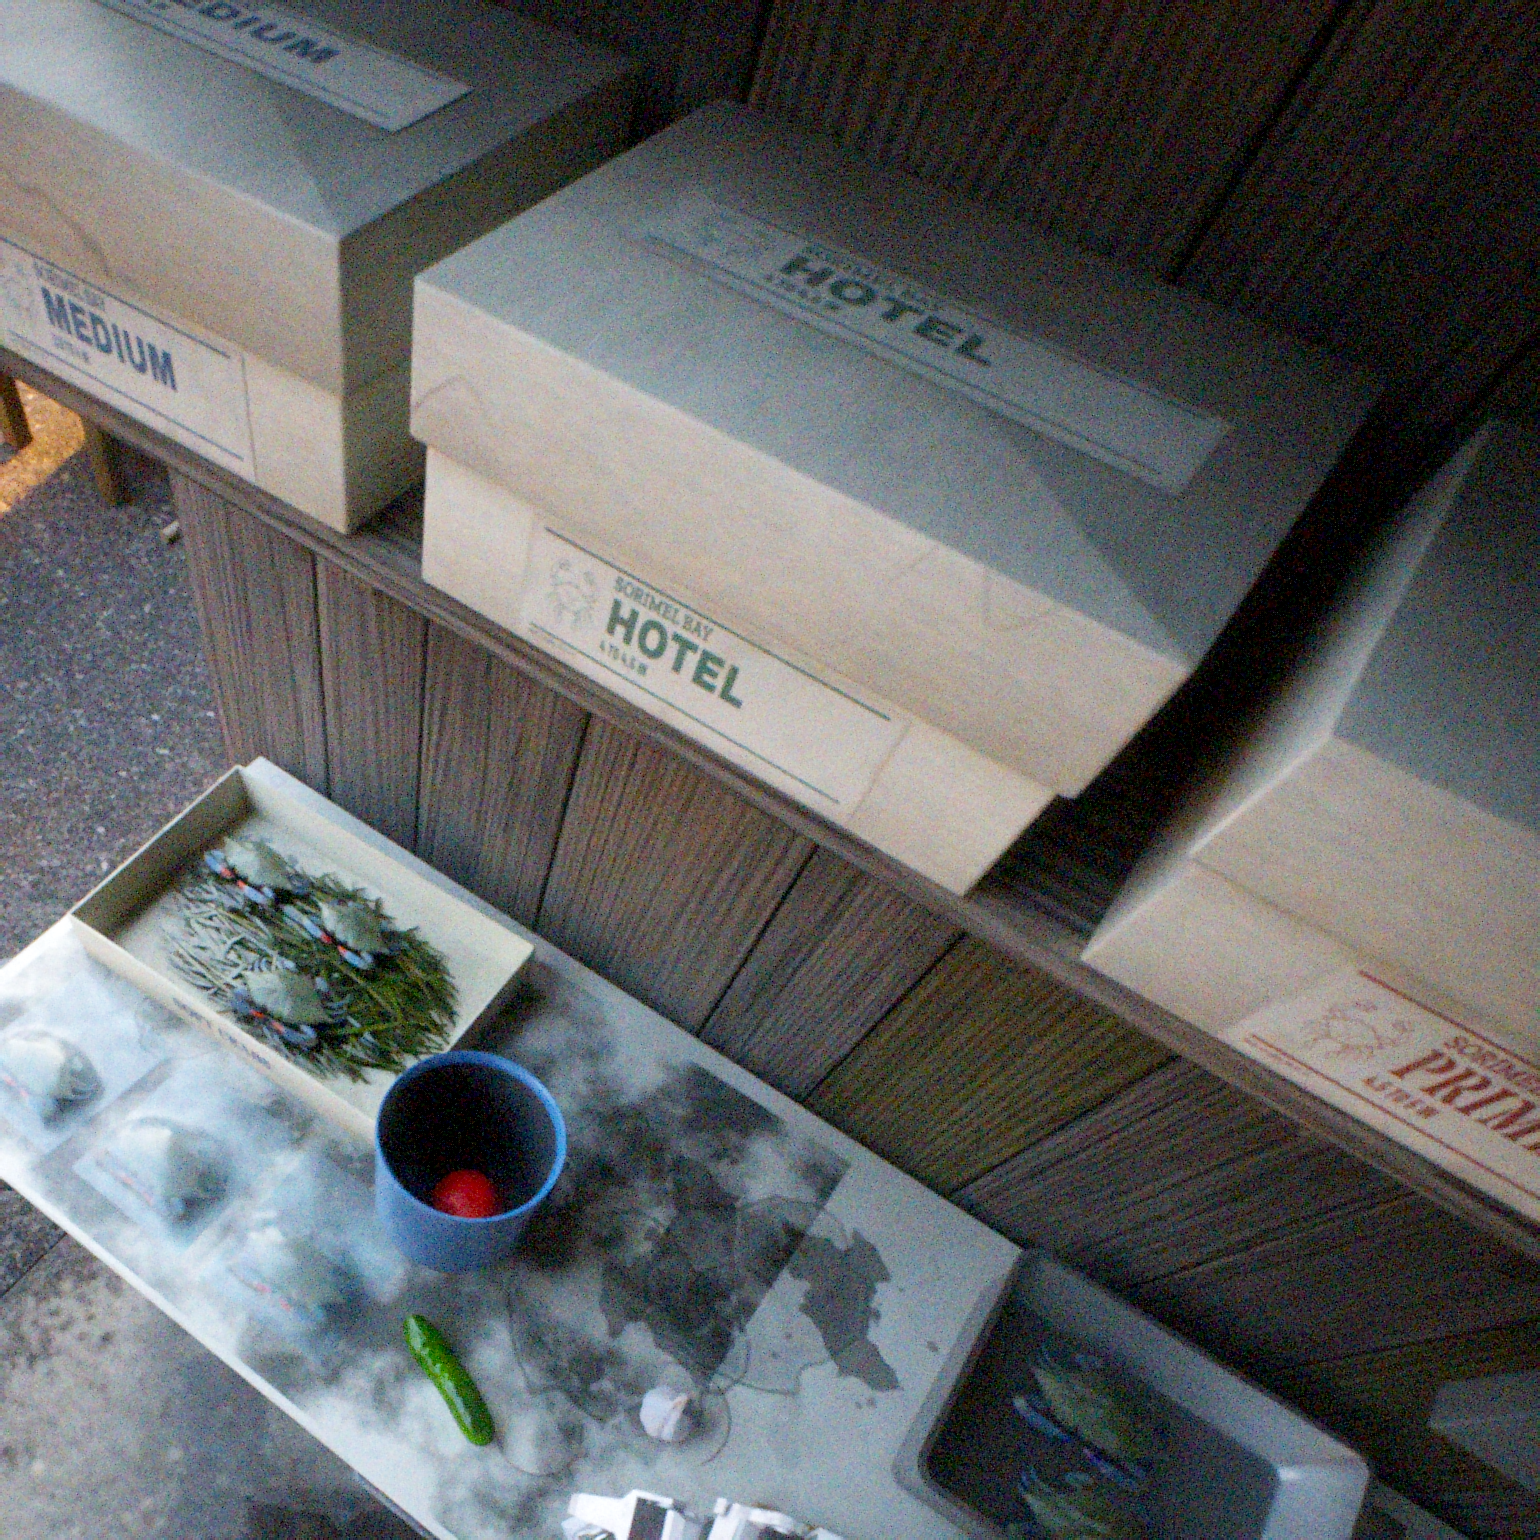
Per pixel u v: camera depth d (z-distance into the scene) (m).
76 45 0.365
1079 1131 0.685
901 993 0.693
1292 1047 0.324
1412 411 0.342
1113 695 0.273
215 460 0.434
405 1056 0.828
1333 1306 0.660
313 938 0.856
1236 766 0.311
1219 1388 0.707
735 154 0.361
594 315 0.310
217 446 0.427
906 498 0.281
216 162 0.336
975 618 0.281
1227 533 0.283
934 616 0.288
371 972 0.845
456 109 0.362
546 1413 0.716
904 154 0.374
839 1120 0.846
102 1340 1.587
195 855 0.902
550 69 0.381
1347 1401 0.718
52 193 0.374
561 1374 0.729
